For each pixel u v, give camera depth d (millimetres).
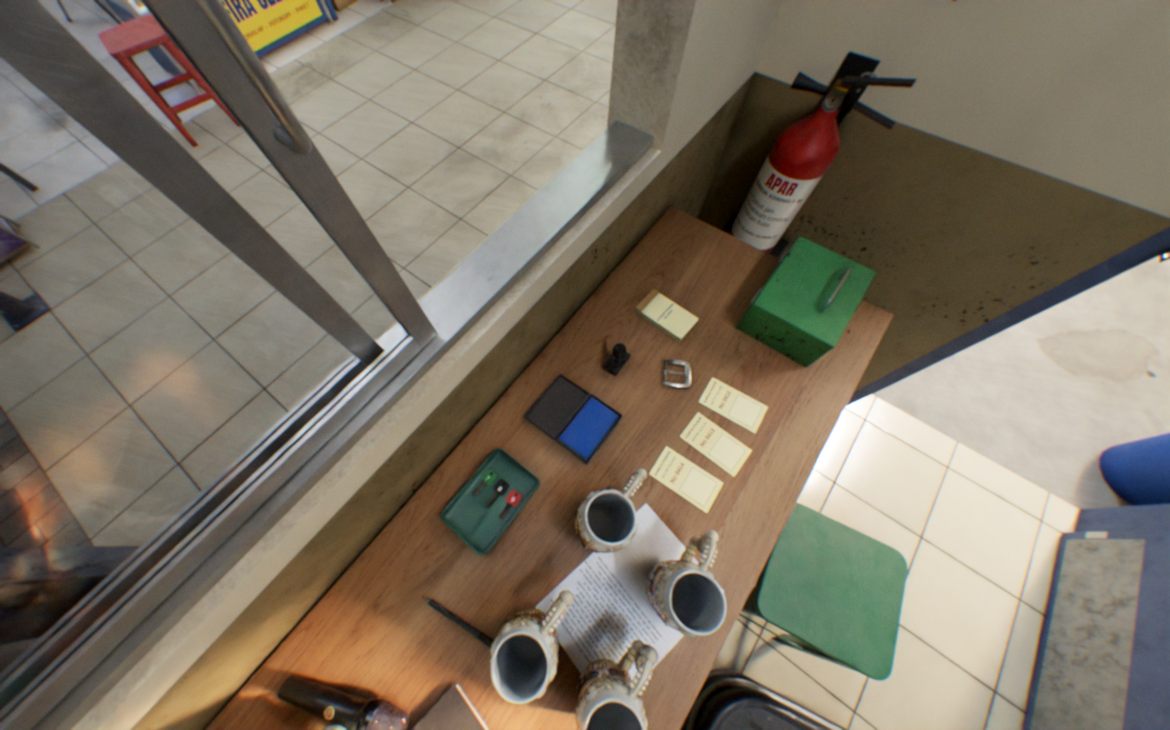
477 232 1870
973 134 700
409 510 626
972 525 1264
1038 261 776
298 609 550
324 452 445
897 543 1249
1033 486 1307
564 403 690
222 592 406
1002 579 1198
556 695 520
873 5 660
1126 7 521
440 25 2679
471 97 2323
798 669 1123
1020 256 788
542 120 2208
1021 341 1531
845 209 928
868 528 1271
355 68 2495
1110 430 1375
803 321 649
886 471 1344
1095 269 733
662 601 455
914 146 763
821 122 739
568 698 518
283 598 499
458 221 1907
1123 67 556
